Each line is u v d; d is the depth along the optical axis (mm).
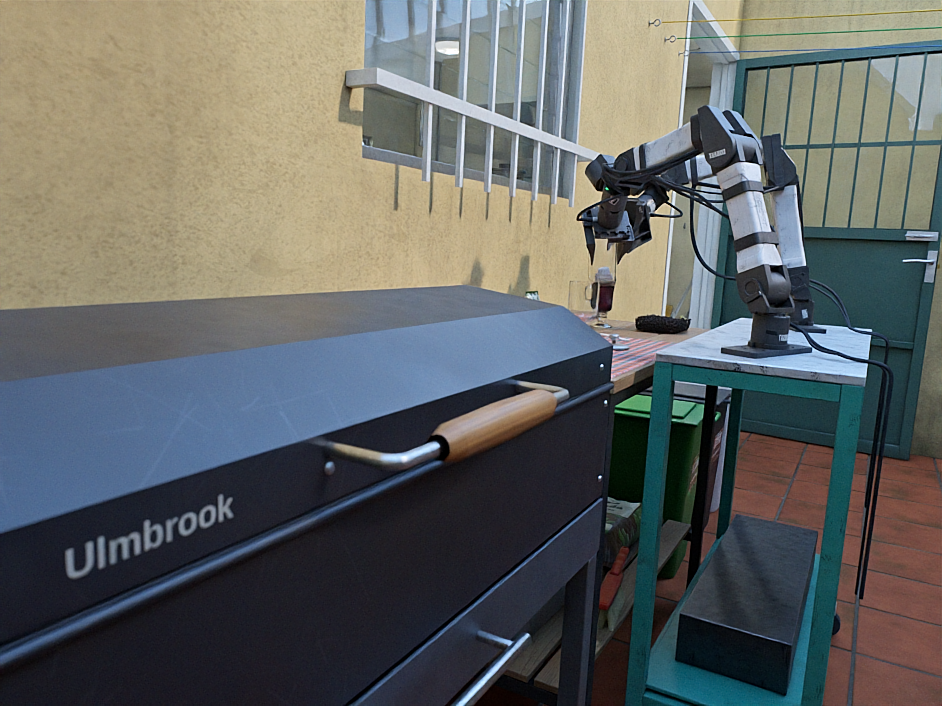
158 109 941
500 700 1603
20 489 293
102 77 871
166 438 360
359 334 561
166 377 398
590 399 842
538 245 2018
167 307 550
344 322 597
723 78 4044
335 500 452
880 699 1674
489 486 636
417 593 549
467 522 607
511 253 1878
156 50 929
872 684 1732
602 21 2235
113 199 901
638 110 2638
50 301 848
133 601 324
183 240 998
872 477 1246
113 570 318
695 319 4278
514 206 1861
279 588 413
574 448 814
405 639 541
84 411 346
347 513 461
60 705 303
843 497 1111
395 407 499
